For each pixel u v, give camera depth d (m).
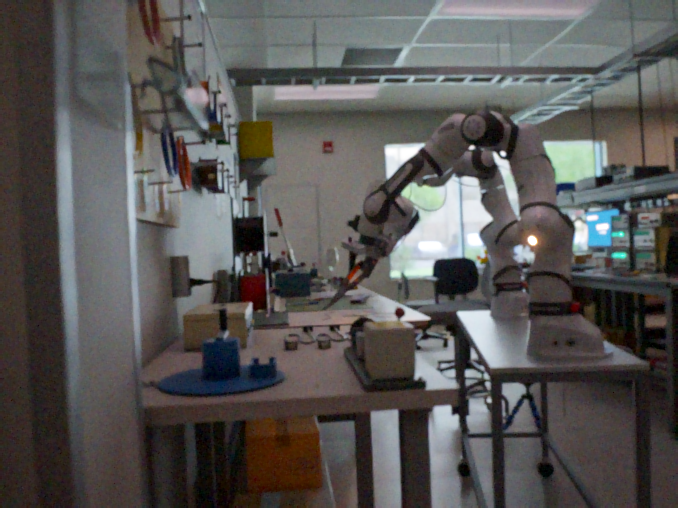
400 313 1.106
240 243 1.859
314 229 7.438
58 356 0.571
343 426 3.448
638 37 4.989
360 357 1.131
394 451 2.988
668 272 3.031
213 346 1.028
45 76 0.569
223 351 1.029
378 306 2.276
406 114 7.555
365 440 1.685
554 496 2.359
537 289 1.569
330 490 2.047
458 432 3.243
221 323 1.118
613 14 4.454
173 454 1.535
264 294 1.858
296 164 7.428
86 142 0.665
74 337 0.597
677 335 2.913
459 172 2.344
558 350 1.531
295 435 2.064
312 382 1.026
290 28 4.547
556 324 1.533
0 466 0.567
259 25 4.457
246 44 4.860
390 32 4.720
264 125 4.603
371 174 7.515
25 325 0.569
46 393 0.570
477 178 2.346
